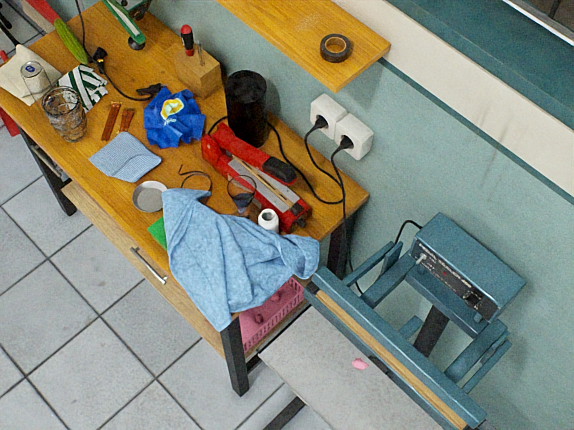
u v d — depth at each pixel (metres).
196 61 1.860
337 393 1.448
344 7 1.365
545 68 1.147
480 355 1.493
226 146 1.712
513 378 1.834
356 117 1.591
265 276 1.641
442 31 1.210
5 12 3.101
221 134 1.730
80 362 2.344
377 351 1.485
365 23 1.348
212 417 2.254
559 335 1.538
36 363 2.343
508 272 1.390
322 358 1.483
